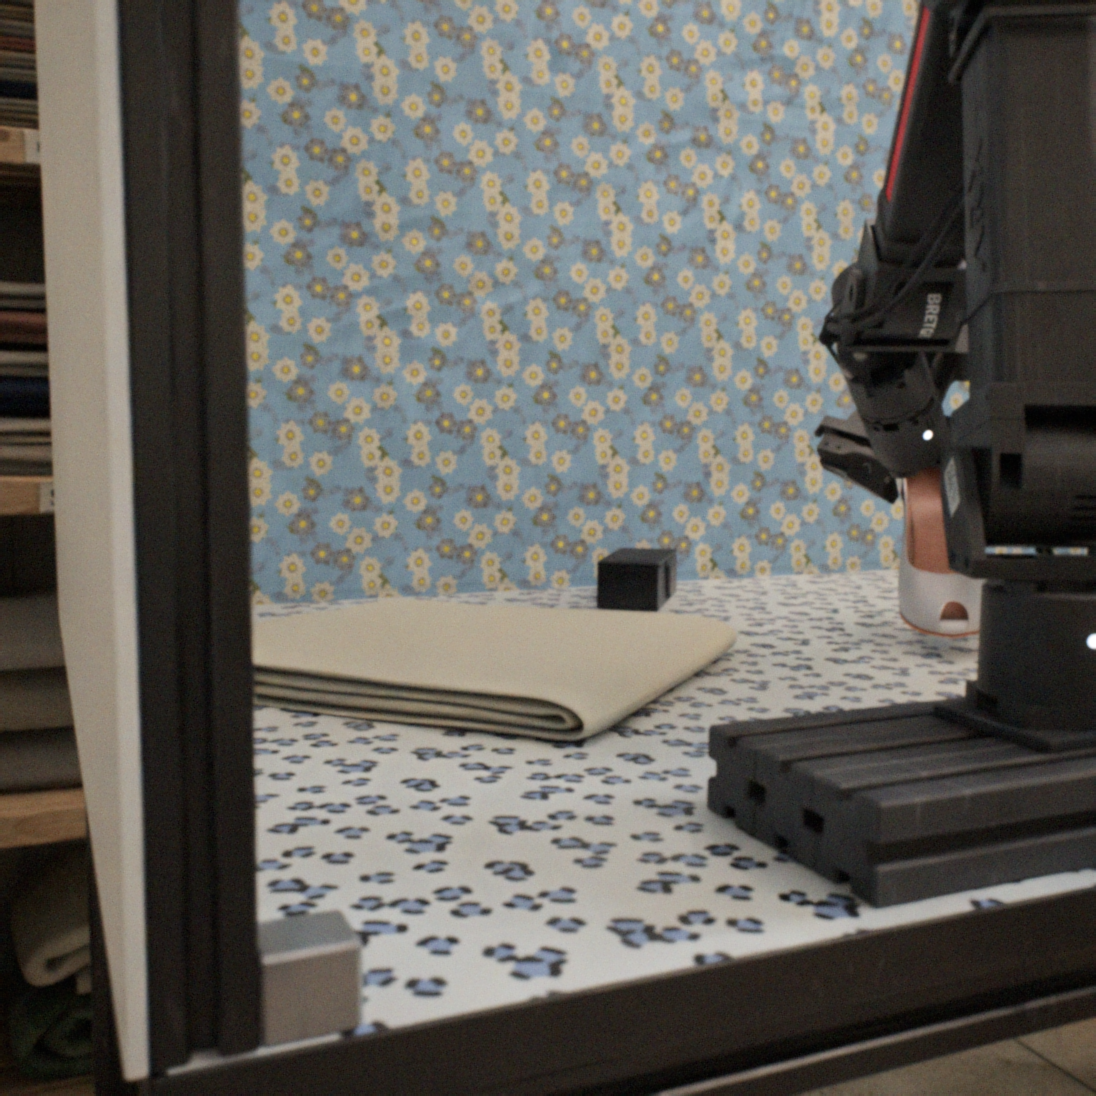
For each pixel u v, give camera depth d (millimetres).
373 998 368
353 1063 347
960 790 448
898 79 1344
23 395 1302
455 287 1162
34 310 1320
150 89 299
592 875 467
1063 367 532
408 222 1137
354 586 1152
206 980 334
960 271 753
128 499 306
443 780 586
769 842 497
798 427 1338
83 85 337
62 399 676
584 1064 379
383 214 1126
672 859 484
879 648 930
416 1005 363
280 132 1081
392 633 868
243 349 314
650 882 460
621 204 1224
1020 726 513
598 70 1199
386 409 1147
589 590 1225
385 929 417
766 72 1276
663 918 427
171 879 320
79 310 421
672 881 461
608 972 386
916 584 914
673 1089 407
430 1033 356
